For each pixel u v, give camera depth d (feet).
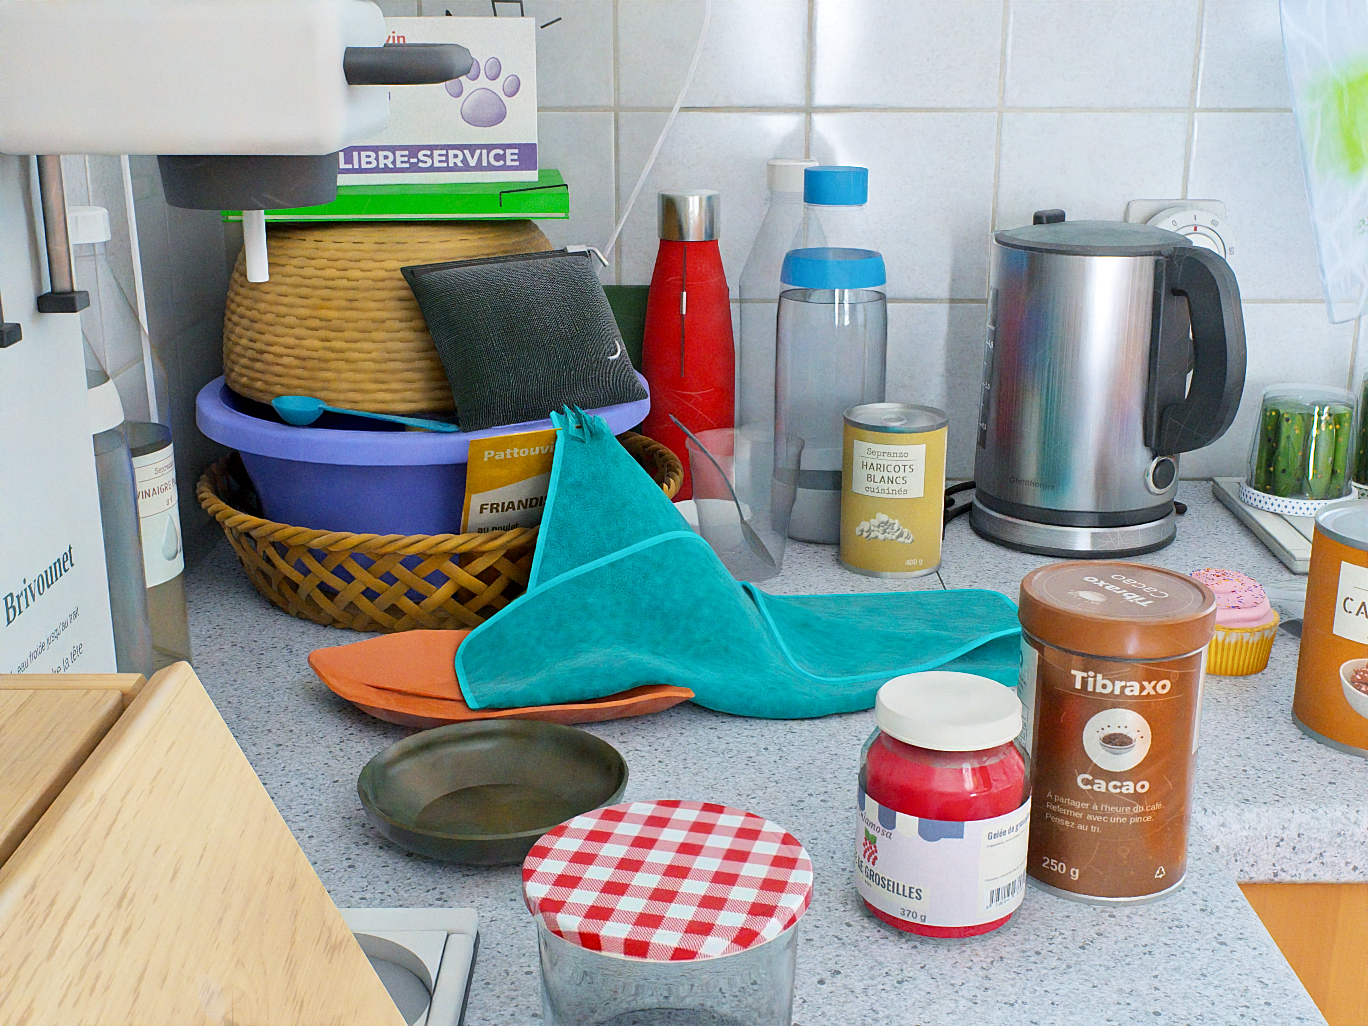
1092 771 2.355
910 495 3.746
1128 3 4.245
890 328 4.488
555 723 2.921
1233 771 2.837
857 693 3.062
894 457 3.718
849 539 3.837
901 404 3.919
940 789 2.237
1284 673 3.261
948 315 4.479
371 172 3.689
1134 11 4.251
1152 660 2.295
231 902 1.407
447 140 3.712
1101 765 2.348
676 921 1.826
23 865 1.162
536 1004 2.165
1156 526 3.968
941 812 2.244
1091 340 3.796
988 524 4.065
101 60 1.585
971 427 4.569
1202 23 4.262
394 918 2.233
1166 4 4.246
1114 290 3.761
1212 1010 2.156
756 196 4.383
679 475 3.742
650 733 2.983
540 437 3.205
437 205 3.539
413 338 3.483
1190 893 2.443
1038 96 4.312
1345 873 2.712
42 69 1.587
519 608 3.195
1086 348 3.803
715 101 4.312
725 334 4.100
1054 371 3.842
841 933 2.334
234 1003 1.339
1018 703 2.292
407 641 3.217
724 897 1.876
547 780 2.742
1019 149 4.351
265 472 3.524
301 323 3.502
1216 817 2.698
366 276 3.474
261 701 3.119
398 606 3.390
